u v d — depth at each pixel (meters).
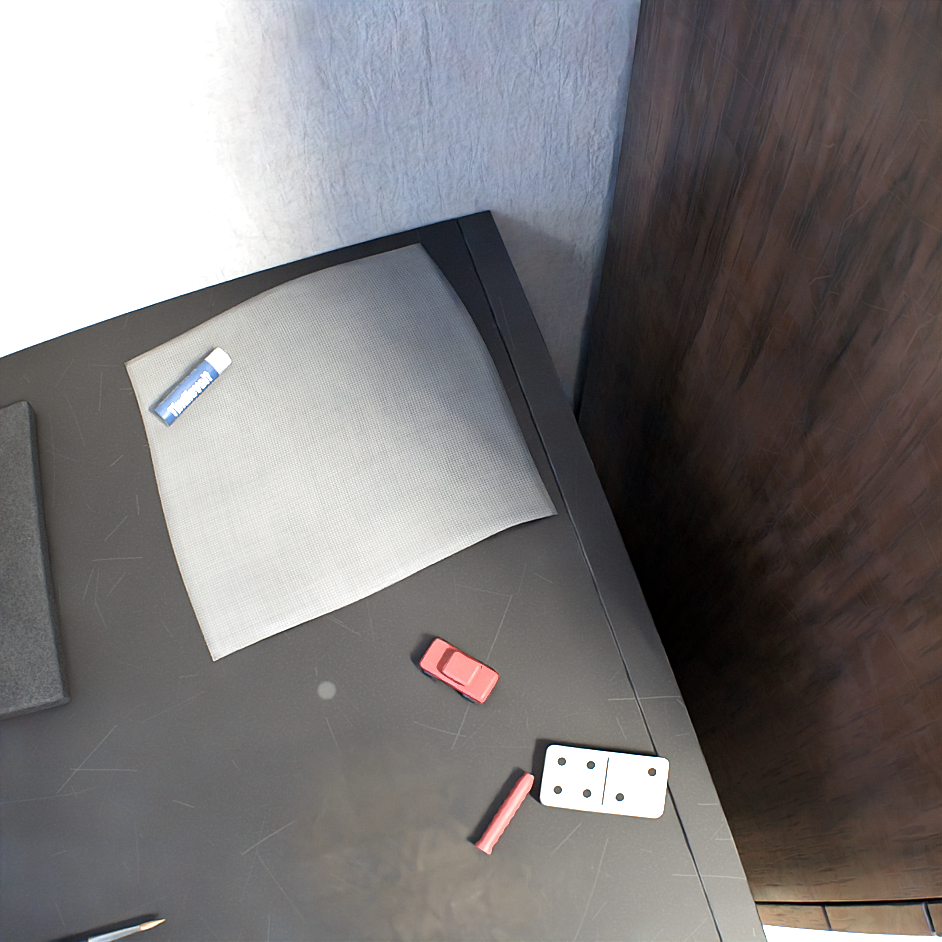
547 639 0.383
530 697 0.374
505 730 0.368
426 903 0.340
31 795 0.354
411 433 0.421
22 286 0.407
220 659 0.380
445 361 0.436
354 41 0.351
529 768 0.362
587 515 0.405
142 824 0.351
